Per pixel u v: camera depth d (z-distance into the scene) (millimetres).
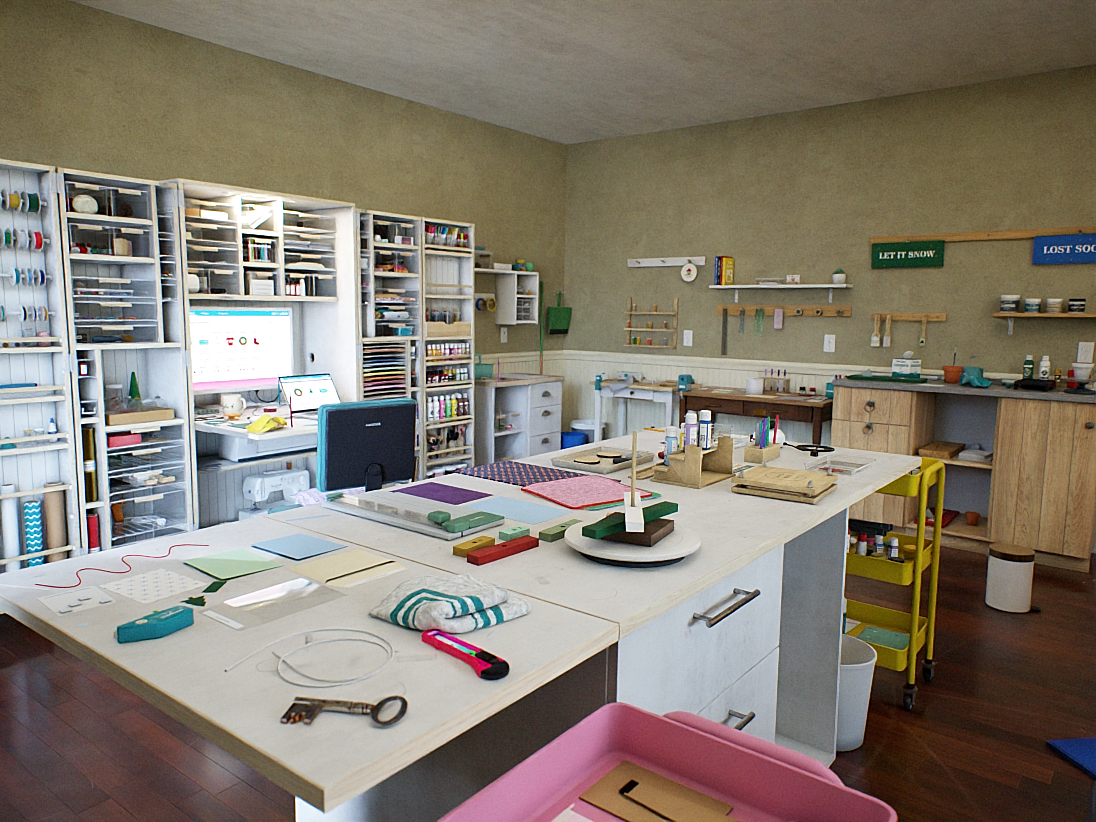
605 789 972
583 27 3730
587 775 1004
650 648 1262
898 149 4881
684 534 1472
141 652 1024
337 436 2975
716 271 5528
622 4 3446
